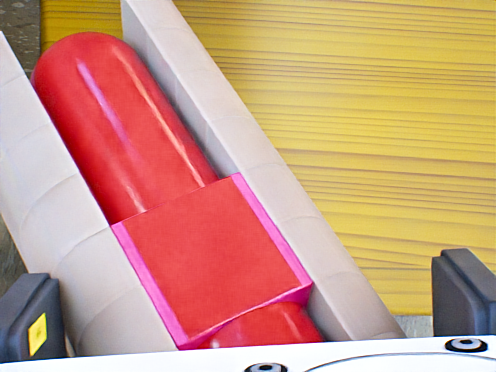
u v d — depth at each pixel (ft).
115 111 0.692
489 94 1.710
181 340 0.591
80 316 0.620
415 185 1.733
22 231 0.673
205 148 0.720
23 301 0.567
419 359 0.380
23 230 0.671
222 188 0.658
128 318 0.601
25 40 3.214
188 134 0.708
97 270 0.621
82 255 0.629
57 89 0.716
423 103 1.716
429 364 0.372
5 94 0.700
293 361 0.384
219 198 0.653
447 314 0.596
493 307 0.515
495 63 1.703
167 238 0.632
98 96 0.700
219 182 0.661
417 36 1.702
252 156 0.679
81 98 0.703
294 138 1.730
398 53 1.707
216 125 0.690
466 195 1.732
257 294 0.612
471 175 1.728
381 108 1.719
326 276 0.625
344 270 0.635
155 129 0.687
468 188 1.731
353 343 0.418
